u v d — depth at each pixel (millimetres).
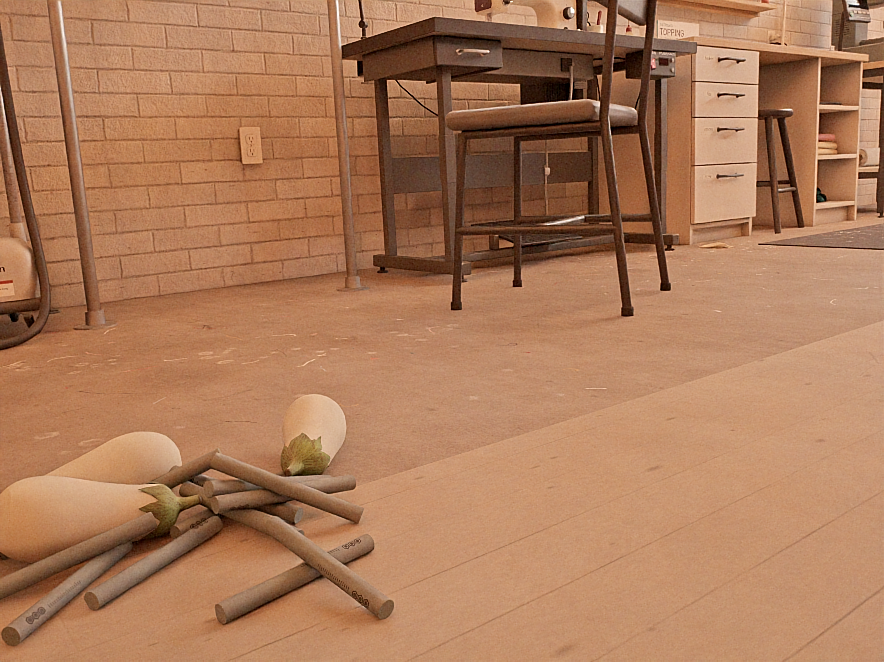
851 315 1635
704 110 3131
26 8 2179
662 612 586
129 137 2384
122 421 1144
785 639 544
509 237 2759
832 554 657
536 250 2868
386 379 1308
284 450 850
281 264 2734
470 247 3229
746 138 3325
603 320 1717
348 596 631
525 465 894
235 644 572
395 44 2413
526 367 1340
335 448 896
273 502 762
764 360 1305
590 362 1352
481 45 2375
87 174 2326
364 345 1584
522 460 910
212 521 749
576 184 3553
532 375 1286
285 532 670
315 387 1280
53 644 583
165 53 2418
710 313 1735
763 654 529
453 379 1286
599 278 2370
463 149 1880
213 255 2585
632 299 1968
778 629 556
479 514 771
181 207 2504
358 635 576
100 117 2328
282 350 1576
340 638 574
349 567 679
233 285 2639
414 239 3057
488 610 601
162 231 2477
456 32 2264
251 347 1621
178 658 558
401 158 2707
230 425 1099
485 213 3255
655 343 1471
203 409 1185
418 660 543
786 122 3798
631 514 754
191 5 2447
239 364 1472
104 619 614
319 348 1577
